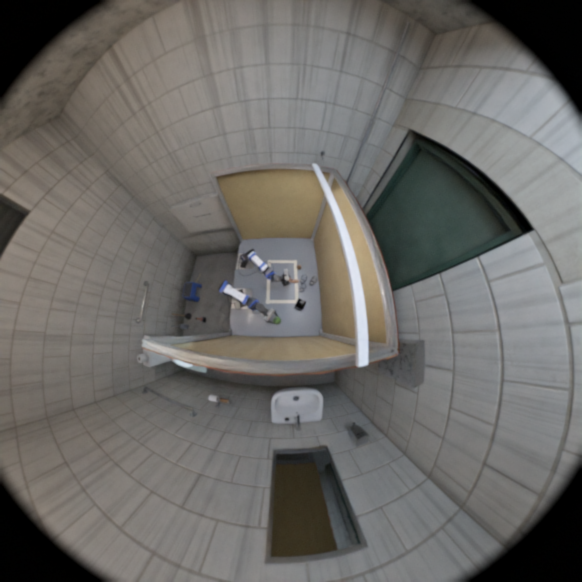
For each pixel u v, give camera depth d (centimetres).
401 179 52.2
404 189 53.3
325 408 96.1
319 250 122.9
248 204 94.2
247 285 127.5
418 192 43.2
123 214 57.8
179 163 55.6
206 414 73.0
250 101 26.5
